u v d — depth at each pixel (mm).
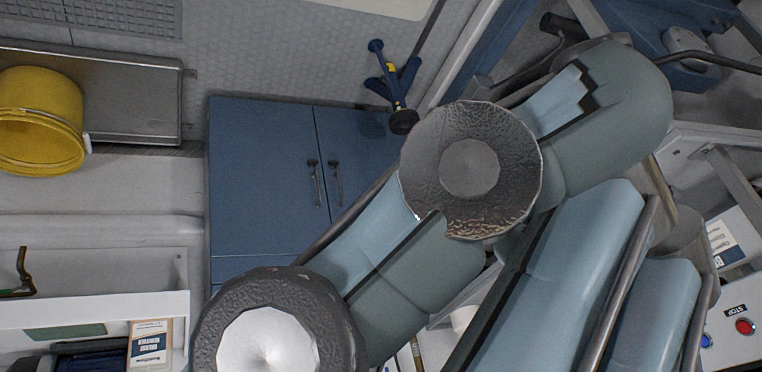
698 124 958
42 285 1426
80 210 1606
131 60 1492
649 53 1377
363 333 59
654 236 78
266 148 1616
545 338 59
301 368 56
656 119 58
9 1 1297
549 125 60
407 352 1730
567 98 60
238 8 1456
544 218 74
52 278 1446
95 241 1570
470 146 59
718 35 1831
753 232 941
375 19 1599
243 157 1562
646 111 58
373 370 68
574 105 60
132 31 1445
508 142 58
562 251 69
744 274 1733
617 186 74
